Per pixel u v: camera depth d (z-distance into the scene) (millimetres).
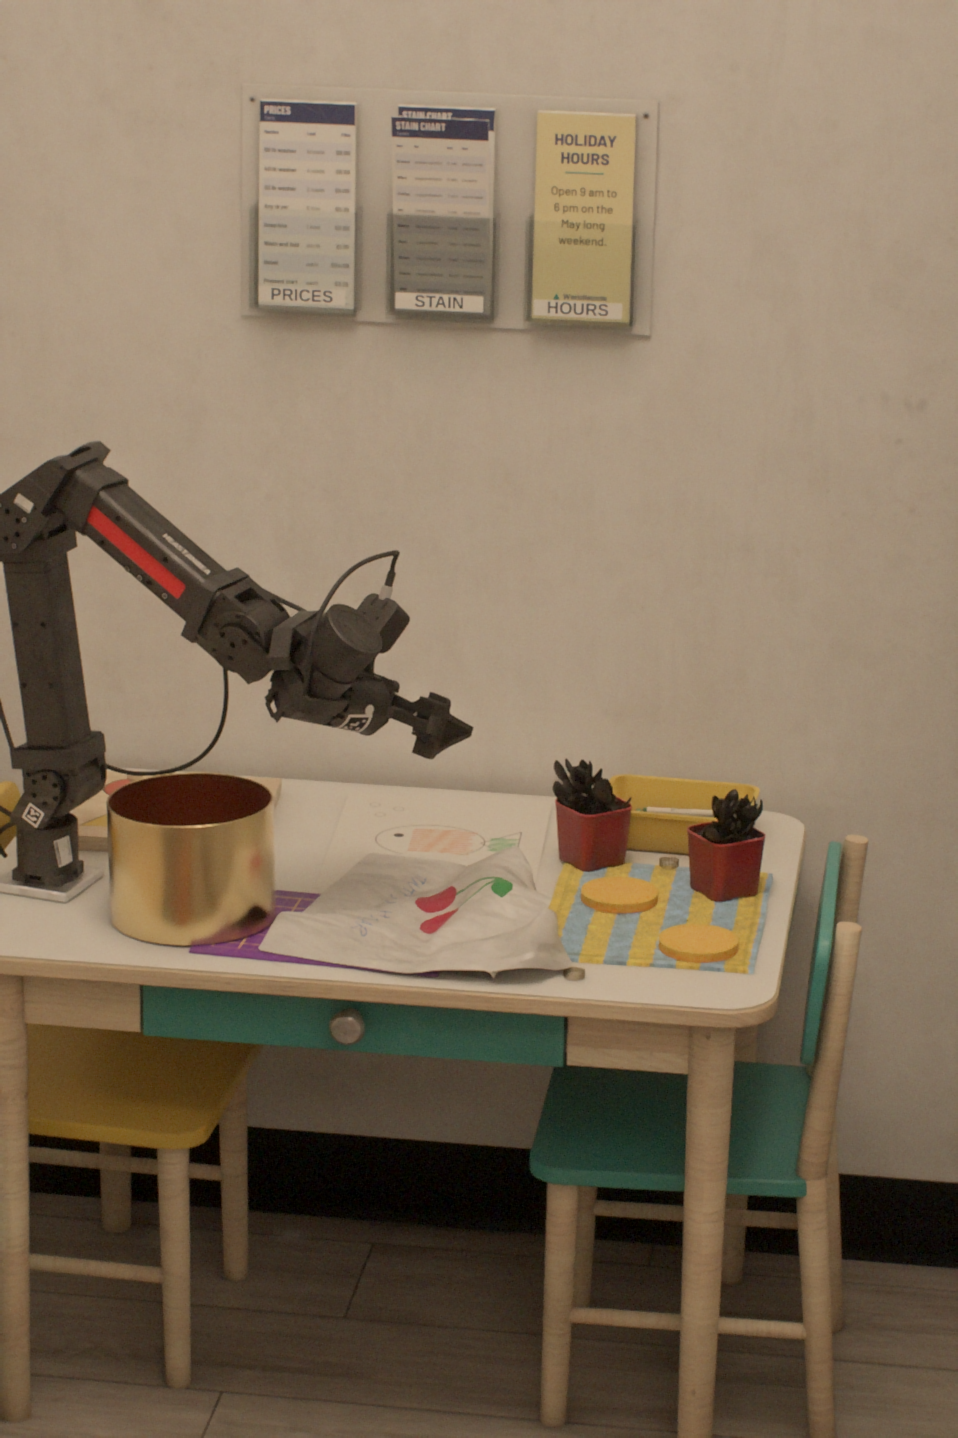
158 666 3908
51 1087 3687
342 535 3833
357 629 3375
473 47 3655
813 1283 3548
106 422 3832
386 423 3789
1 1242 3556
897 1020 3911
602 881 3591
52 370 3823
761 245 3675
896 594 3767
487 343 3747
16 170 3762
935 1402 3697
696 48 3624
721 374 3722
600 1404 3680
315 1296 3891
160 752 3938
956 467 3716
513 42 3648
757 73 3623
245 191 3730
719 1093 3398
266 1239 4017
